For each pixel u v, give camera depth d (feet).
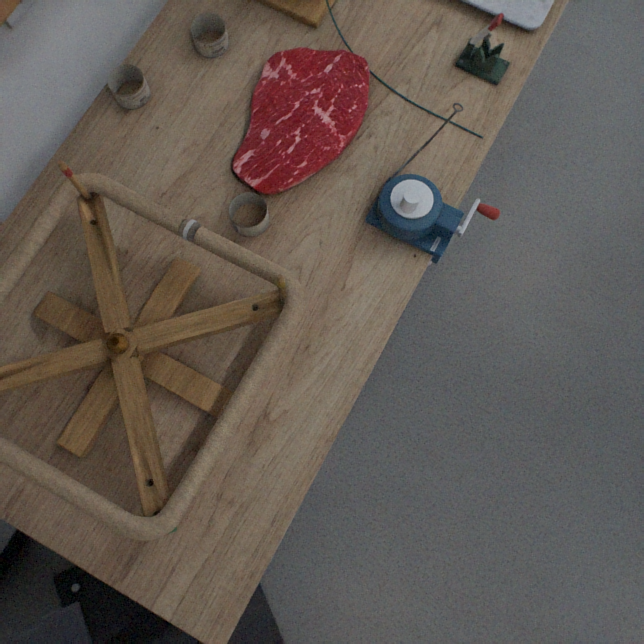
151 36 3.113
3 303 2.743
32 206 2.867
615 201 5.921
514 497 5.203
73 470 2.553
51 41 2.666
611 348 5.541
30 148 2.872
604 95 6.228
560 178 5.985
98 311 2.733
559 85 6.259
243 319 2.514
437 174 2.909
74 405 2.624
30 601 4.993
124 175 2.909
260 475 2.548
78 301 2.745
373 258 2.798
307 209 2.862
